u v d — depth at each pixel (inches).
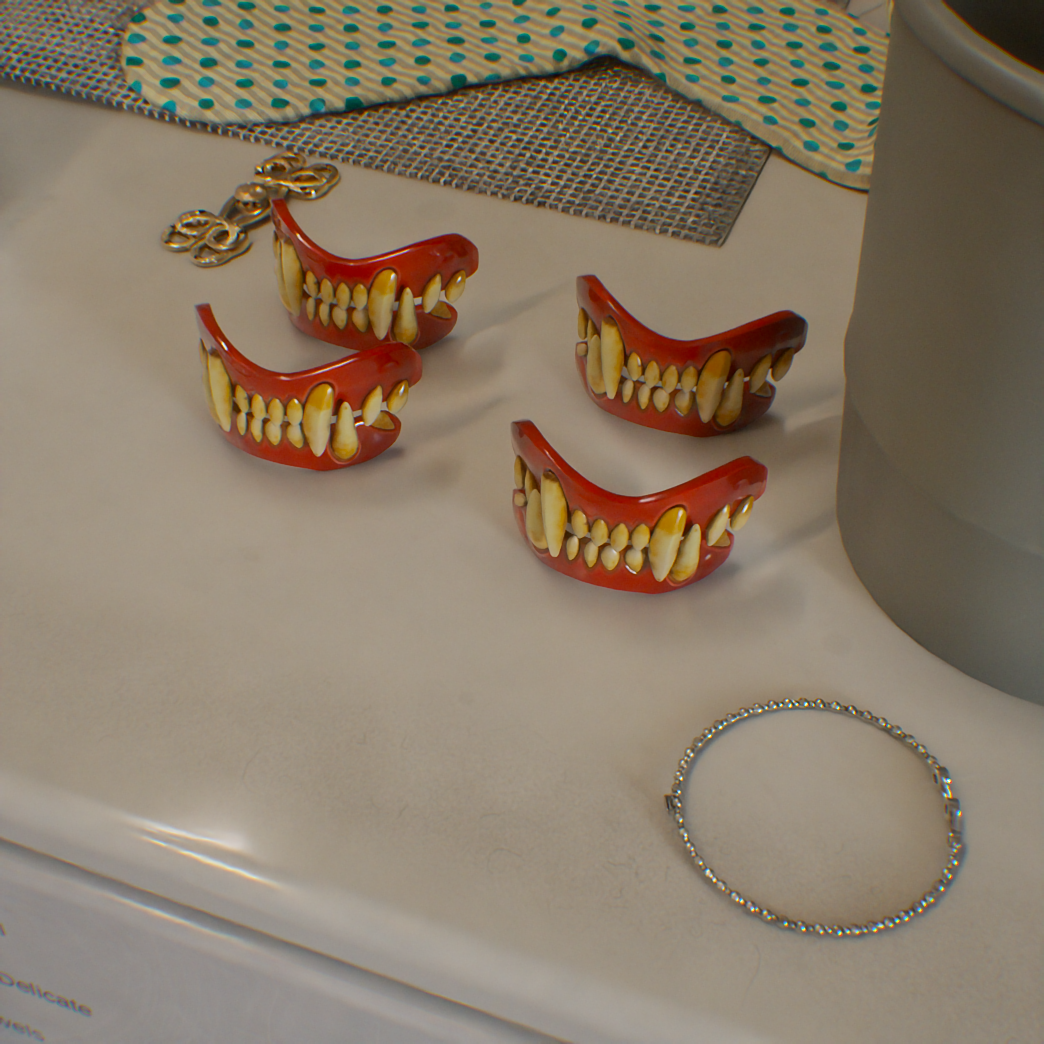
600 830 13.91
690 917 13.31
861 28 23.48
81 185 20.84
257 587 15.89
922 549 14.65
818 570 16.11
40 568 16.04
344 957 13.64
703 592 15.88
